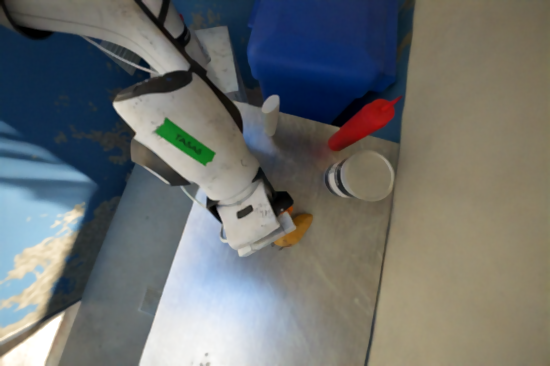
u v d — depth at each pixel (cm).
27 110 64.3
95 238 107.9
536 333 14.0
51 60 67.1
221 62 62.5
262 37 42.4
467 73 27.9
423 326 24.2
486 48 25.5
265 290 33.7
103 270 110.9
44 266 83.0
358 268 34.6
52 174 77.8
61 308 95.8
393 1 48.0
